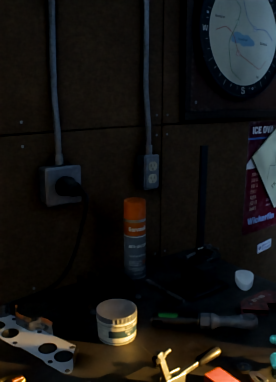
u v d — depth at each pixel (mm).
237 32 1393
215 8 1307
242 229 1691
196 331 964
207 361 781
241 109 1516
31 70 1014
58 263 1191
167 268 1304
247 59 1453
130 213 1172
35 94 1036
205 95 1388
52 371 812
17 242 1097
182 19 1267
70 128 1120
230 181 1580
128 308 926
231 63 1407
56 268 1191
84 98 1125
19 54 985
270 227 1819
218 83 1382
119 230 1303
